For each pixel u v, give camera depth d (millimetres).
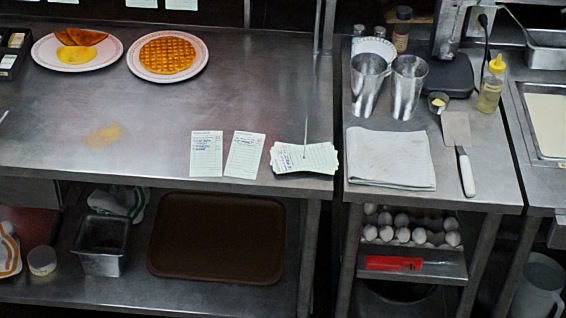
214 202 2767
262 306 2449
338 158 2749
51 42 2463
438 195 1984
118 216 2544
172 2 2083
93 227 2576
